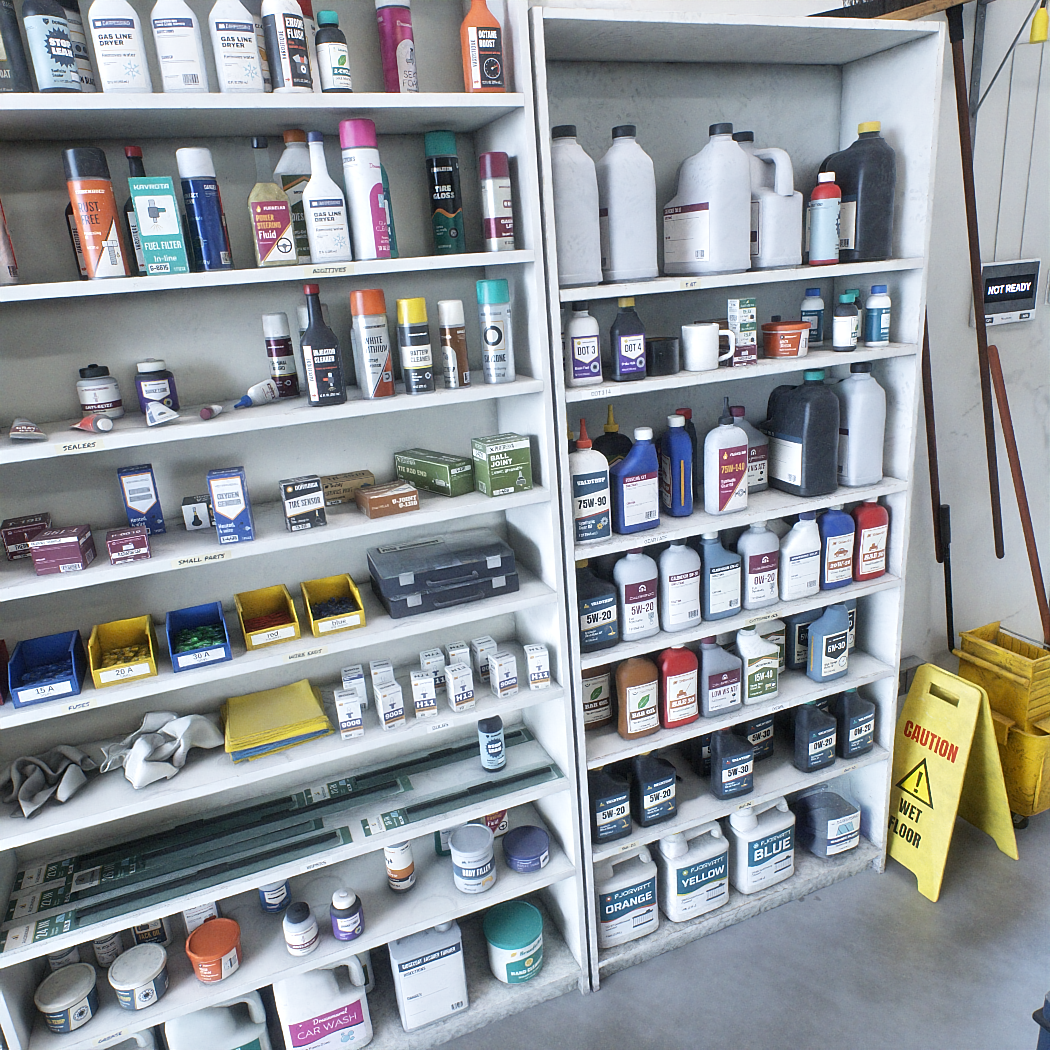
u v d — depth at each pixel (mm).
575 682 1860
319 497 1563
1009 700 2482
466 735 2131
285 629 1625
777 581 2080
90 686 1509
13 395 1559
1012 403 2579
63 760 1643
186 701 1833
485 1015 2054
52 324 1553
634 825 2101
